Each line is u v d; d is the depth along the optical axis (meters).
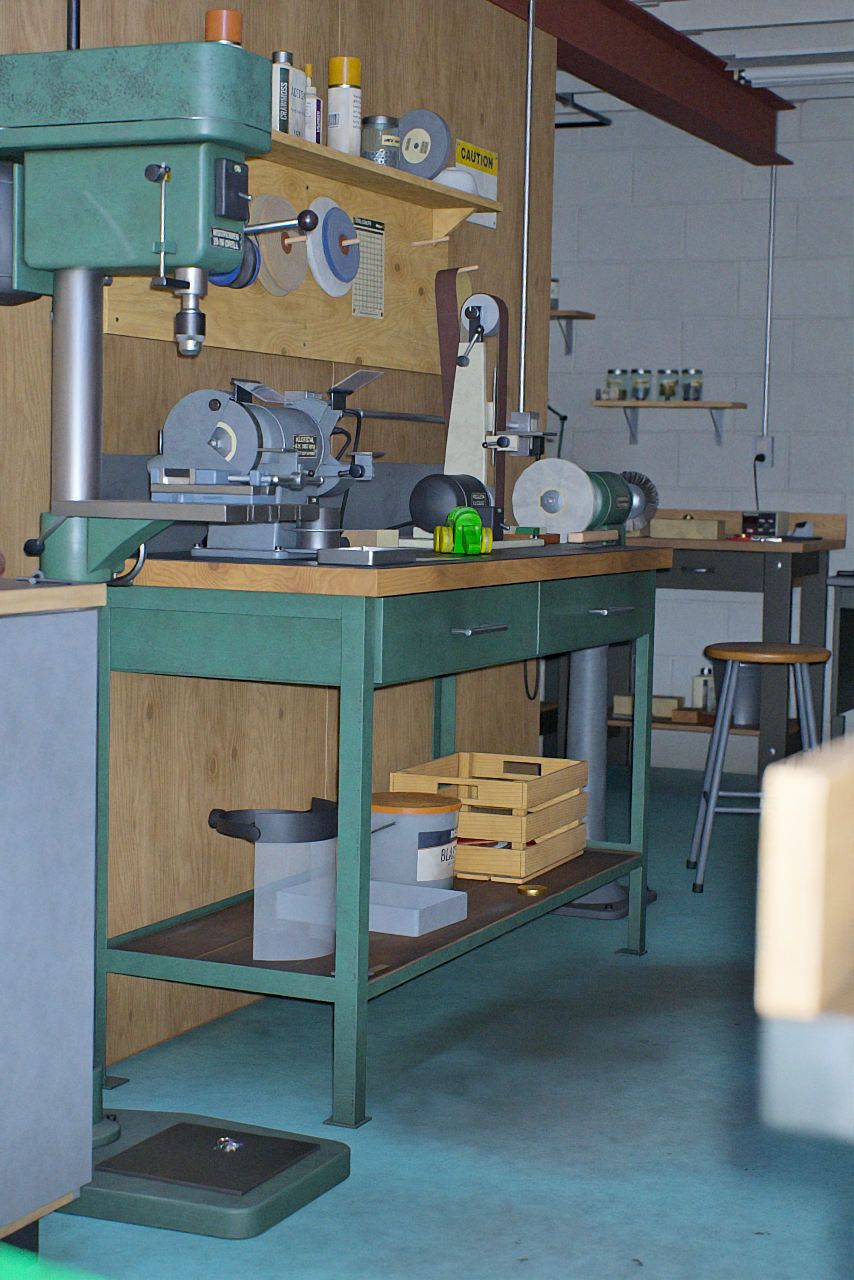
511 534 4.666
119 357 3.675
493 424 4.513
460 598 3.719
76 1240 2.933
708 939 4.941
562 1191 3.178
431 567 3.551
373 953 3.709
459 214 4.737
